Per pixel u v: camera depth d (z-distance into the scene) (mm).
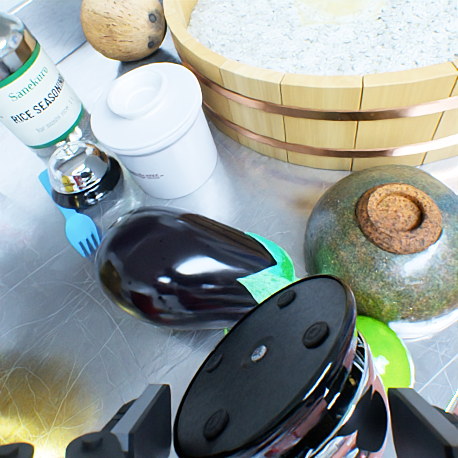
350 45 336
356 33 344
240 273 230
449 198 231
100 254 241
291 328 127
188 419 127
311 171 338
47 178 425
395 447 108
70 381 290
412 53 305
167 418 118
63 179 363
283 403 94
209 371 148
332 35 344
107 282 235
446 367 229
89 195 375
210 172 366
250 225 324
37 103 393
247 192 345
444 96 245
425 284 208
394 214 224
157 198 372
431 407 94
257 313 165
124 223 244
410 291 210
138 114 293
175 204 361
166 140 290
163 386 119
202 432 112
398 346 202
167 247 226
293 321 131
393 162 308
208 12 436
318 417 95
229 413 110
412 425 93
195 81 314
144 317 235
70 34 577
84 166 364
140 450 92
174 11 371
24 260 374
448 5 331
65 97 422
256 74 281
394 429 108
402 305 214
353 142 293
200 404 130
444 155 303
